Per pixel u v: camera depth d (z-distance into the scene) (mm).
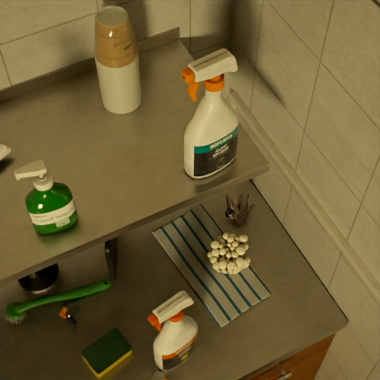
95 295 1556
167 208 1182
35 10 1199
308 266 1599
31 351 1479
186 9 1375
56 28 1253
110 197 1194
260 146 1602
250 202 1702
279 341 1492
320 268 1557
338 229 1392
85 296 1554
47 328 1510
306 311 1533
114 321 1519
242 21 1425
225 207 1694
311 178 1415
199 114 1103
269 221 1670
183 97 1330
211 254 1557
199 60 1013
